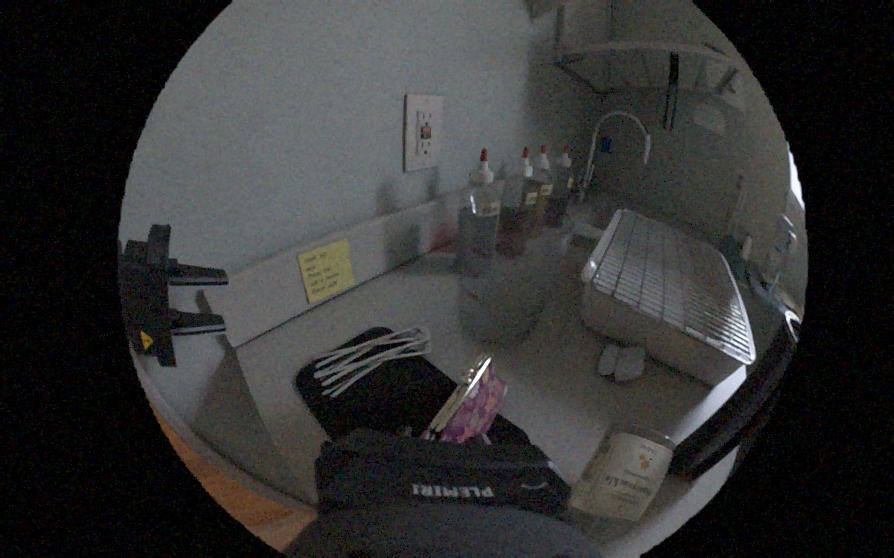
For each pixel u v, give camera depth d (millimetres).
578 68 638
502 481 81
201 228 188
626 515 97
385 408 223
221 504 281
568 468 180
